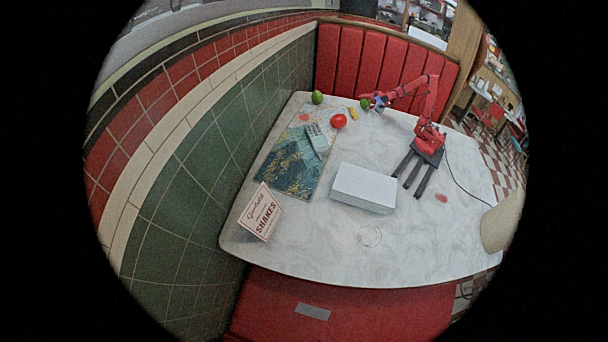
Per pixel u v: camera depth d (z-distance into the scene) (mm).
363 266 303
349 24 793
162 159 172
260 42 344
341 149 516
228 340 271
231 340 280
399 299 416
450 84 773
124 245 91
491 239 228
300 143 524
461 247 285
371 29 776
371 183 384
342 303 439
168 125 173
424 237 330
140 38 80
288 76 618
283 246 336
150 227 147
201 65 200
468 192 400
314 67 1082
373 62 890
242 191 419
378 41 780
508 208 192
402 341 264
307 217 381
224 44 231
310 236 352
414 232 343
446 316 275
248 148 440
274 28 382
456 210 365
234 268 436
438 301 354
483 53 456
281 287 484
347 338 330
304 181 440
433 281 246
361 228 362
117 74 70
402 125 605
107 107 69
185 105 196
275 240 344
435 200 395
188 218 236
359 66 950
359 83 1023
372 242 338
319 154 476
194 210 253
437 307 334
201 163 262
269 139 538
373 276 285
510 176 1239
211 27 181
